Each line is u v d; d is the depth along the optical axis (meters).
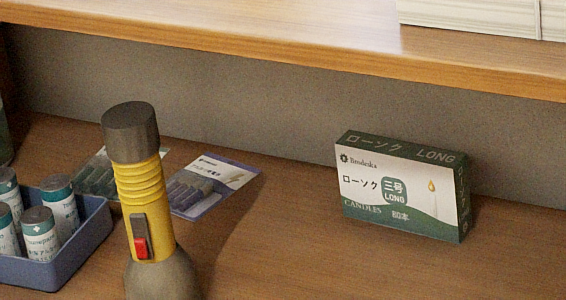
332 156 1.657
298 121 1.661
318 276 1.451
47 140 1.792
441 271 1.426
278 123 1.679
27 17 1.183
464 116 1.529
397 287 1.414
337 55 1.025
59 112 1.880
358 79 1.585
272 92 1.662
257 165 1.659
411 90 1.552
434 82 0.989
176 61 1.723
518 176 1.527
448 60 0.977
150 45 1.734
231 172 1.653
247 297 1.439
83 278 1.515
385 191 1.488
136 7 1.136
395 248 1.472
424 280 1.417
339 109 1.619
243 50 1.071
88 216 1.598
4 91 1.855
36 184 1.702
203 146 1.717
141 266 1.394
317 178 1.614
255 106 1.687
